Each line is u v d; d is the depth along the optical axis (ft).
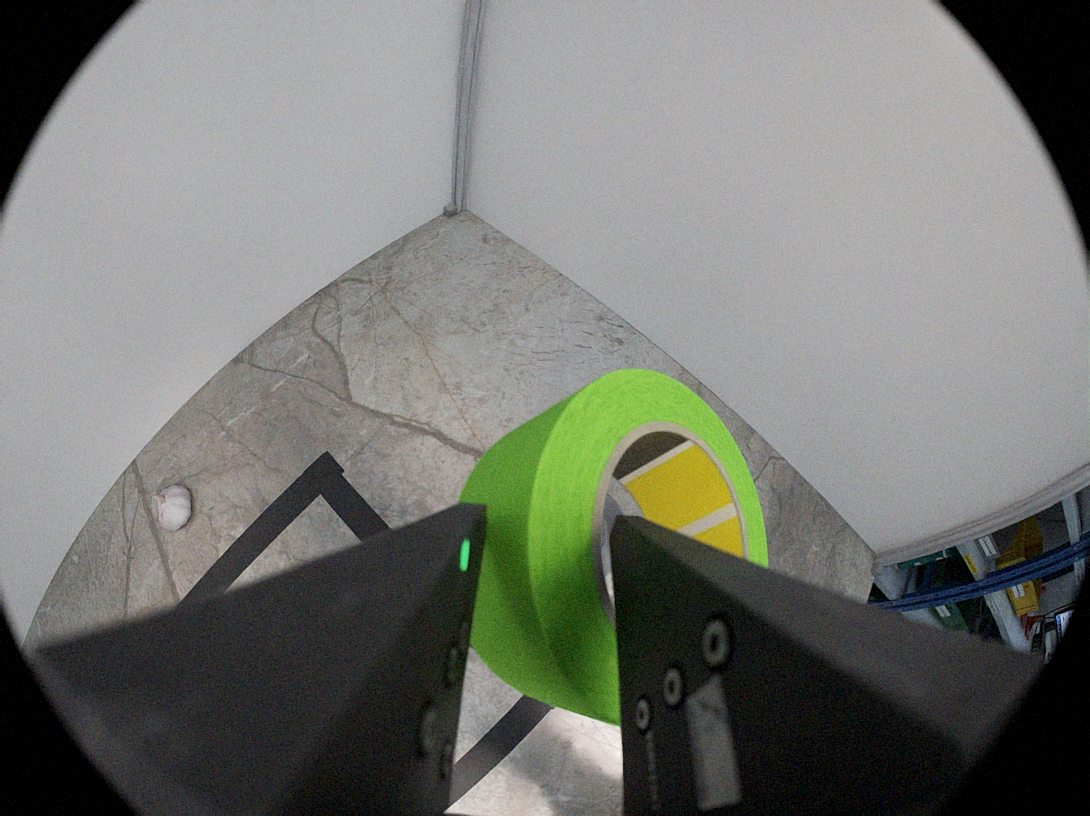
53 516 0.787
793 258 1.192
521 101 1.443
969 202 0.550
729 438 0.499
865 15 0.403
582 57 1.124
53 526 0.791
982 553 1.778
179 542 1.169
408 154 1.633
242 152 0.954
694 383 1.940
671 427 0.427
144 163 0.637
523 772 1.067
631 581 0.258
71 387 0.766
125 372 1.018
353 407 1.589
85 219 0.541
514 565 0.290
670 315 1.802
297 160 1.184
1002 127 0.287
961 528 1.107
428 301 1.885
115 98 0.374
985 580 1.668
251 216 1.189
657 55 0.962
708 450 0.457
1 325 0.341
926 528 1.312
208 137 0.791
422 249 2.034
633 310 1.944
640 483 0.552
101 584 0.933
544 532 0.290
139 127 0.530
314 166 1.273
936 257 0.757
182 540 1.178
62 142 0.288
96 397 0.912
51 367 0.638
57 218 0.426
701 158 1.173
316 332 1.711
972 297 0.708
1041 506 0.623
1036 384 0.578
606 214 1.642
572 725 1.182
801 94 0.762
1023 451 0.706
